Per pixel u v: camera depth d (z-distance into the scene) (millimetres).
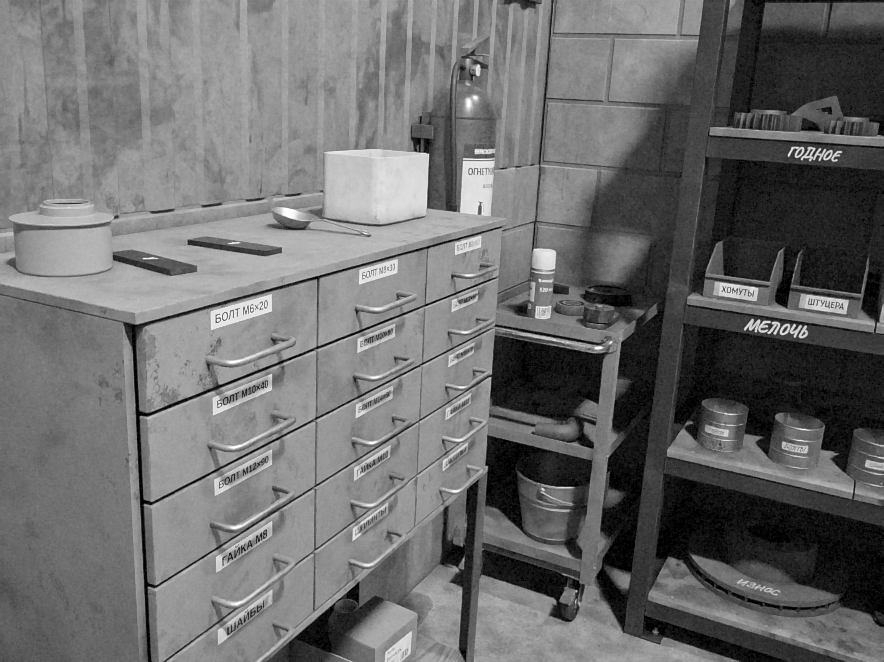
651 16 2541
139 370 899
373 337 1304
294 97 1608
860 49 2308
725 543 2383
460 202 2005
